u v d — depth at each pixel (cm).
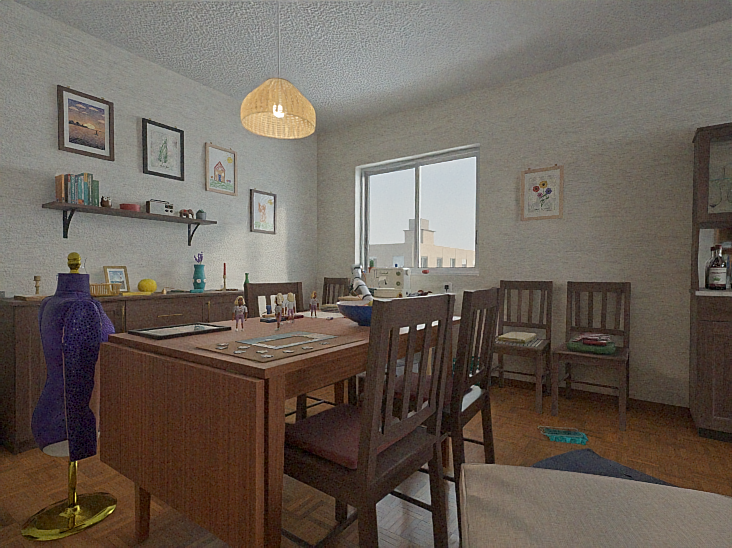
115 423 131.7
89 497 167.5
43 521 152.0
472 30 262.7
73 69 264.1
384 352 95.2
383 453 113.2
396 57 295.3
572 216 305.5
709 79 259.2
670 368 272.2
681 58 267.2
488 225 343.4
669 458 208.2
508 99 332.4
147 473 119.4
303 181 442.3
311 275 455.2
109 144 280.6
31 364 212.7
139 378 121.8
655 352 276.8
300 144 437.7
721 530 76.2
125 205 276.6
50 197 254.5
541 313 312.1
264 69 314.0
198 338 132.8
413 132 385.2
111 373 133.2
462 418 150.4
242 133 374.2
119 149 287.1
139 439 122.2
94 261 274.9
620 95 286.9
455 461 144.6
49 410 144.6
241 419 92.9
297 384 108.5
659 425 252.7
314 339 128.1
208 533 146.5
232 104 364.8
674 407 270.4
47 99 253.0
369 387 95.2
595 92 295.9
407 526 150.5
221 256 357.1
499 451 213.5
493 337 173.2
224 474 97.0
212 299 299.5
